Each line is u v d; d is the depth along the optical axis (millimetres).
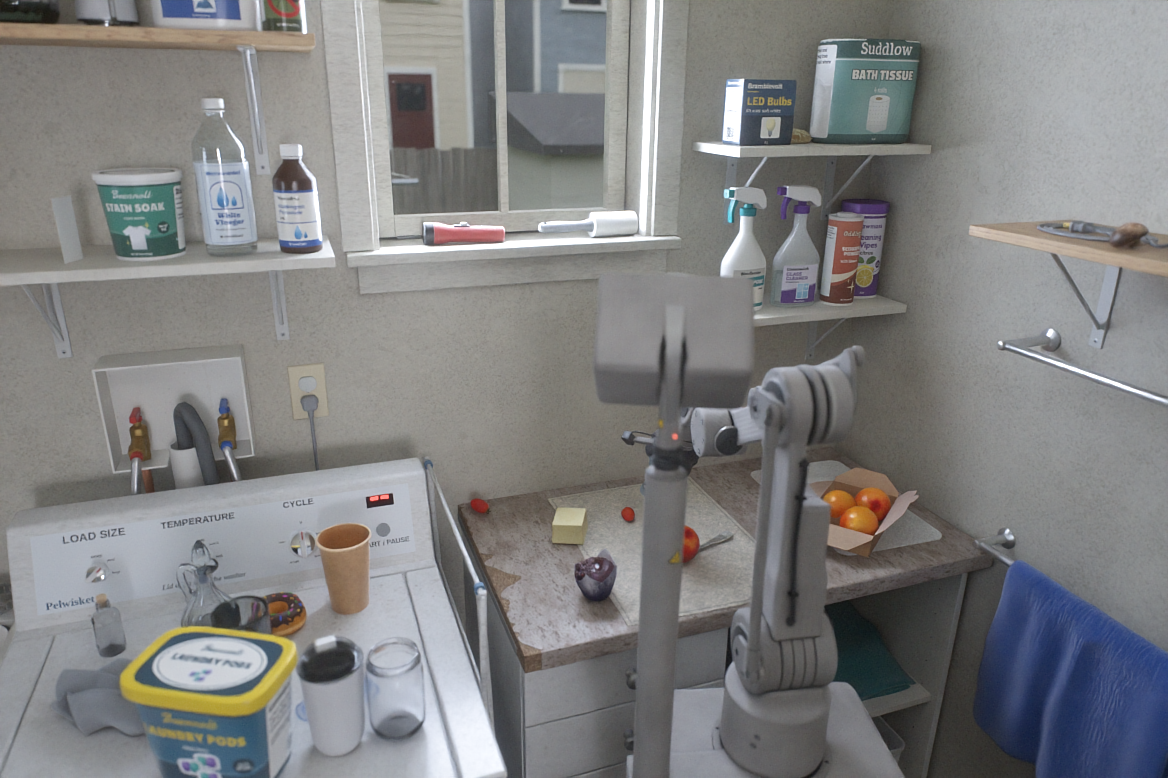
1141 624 1382
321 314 1578
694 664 1504
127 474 1553
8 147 1321
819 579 1066
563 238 1727
